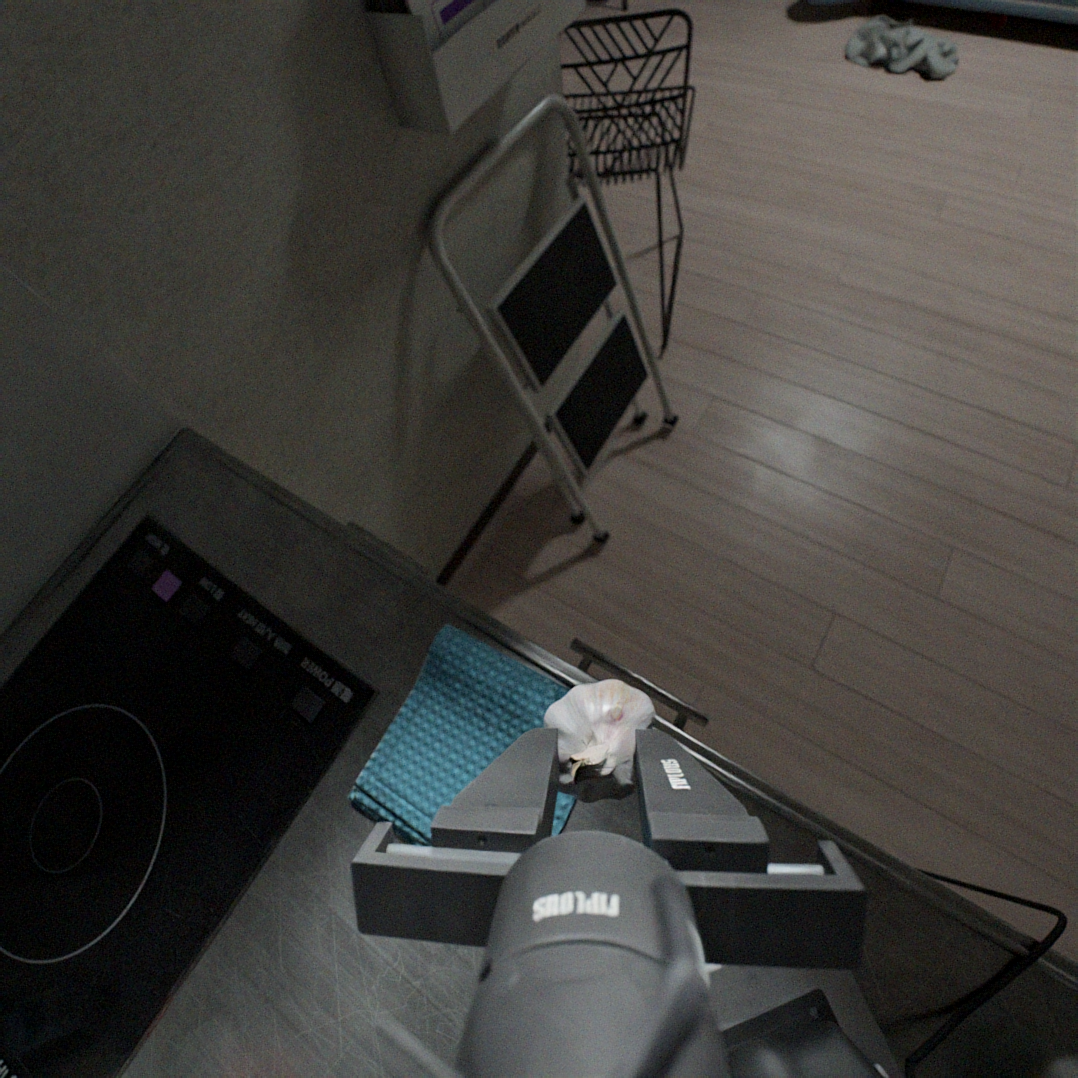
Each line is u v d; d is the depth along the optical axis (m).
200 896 0.369
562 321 0.996
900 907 0.309
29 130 0.366
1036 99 1.843
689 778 0.194
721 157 1.939
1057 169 1.675
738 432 1.431
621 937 0.109
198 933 0.358
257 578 0.479
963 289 1.520
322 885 0.364
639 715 0.244
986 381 1.380
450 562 1.335
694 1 2.508
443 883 0.153
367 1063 0.316
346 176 0.614
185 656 0.452
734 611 1.234
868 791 1.038
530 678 0.391
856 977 0.298
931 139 1.824
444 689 0.401
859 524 1.272
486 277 0.944
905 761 1.049
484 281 0.945
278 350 0.646
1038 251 1.540
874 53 2.027
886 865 0.319
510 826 0.162
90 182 0.412
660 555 1.319
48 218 0.399
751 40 2.275
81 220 0.419
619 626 1.262
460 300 0.820
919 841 0.987
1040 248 1.543
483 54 0.597
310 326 0.671
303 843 0.378
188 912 0.365
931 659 1.121
